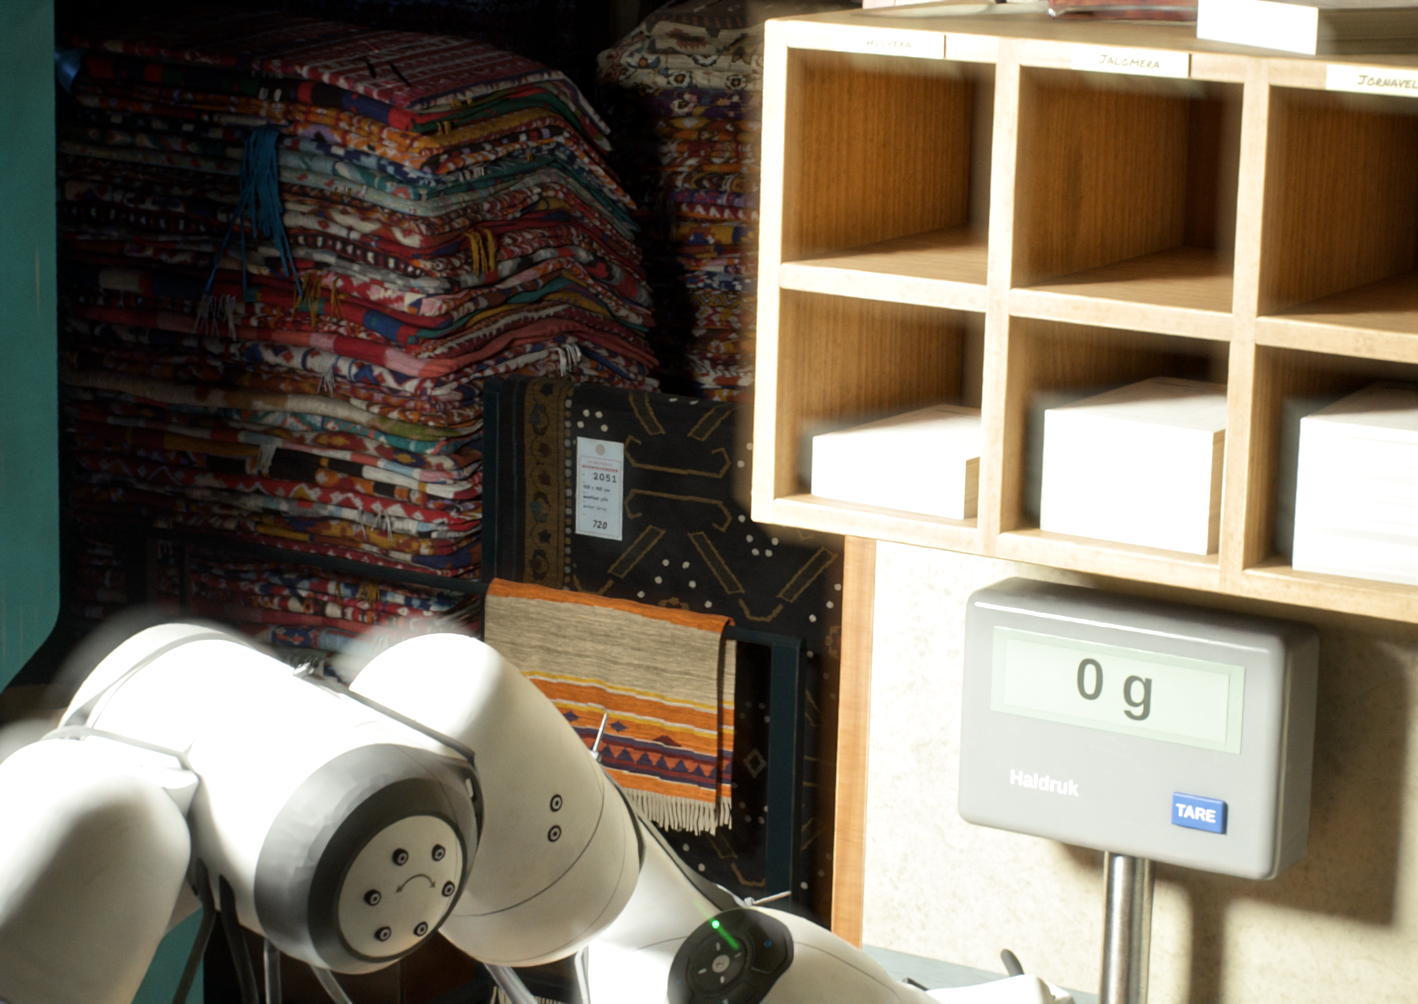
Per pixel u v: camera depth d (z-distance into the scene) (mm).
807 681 4936
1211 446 2072
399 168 5134
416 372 5152
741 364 6390
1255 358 2027
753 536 4944
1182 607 2285
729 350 6386
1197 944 2375
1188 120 2276
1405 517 2020
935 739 2453
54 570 3464
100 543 5431
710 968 1886
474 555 5299
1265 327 2020
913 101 2288
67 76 9581
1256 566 2059
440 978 5462
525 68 5420
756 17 6260
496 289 5348
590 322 5621
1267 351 2039
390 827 1592
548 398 5083
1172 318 2048
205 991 5274
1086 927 2416
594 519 5068
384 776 1600
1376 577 2033
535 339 5453
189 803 1623
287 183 5195
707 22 6309
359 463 5243
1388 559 2029
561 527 5105
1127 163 2209
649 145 6434
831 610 4899
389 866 1592
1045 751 2306
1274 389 2055
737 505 4949
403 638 5285
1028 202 2103
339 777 1597
